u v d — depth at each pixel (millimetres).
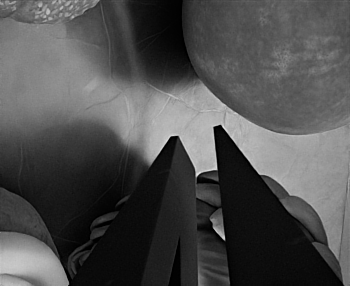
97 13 348
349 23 320
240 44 328
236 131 405
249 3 324
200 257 305
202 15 338
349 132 453
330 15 317
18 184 341
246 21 325
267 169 421
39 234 286
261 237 158
